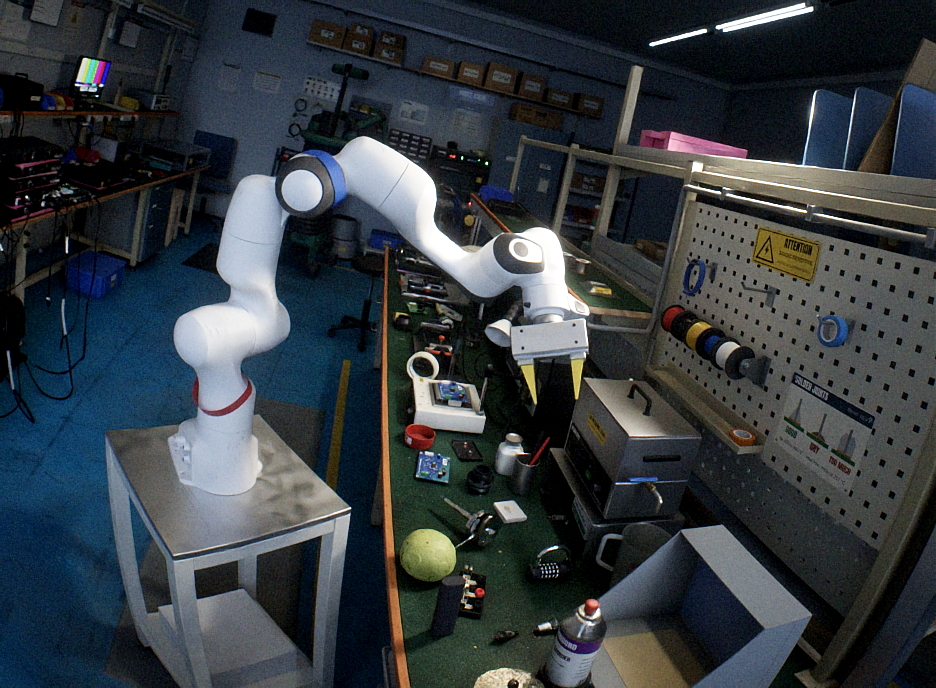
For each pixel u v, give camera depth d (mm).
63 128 2941
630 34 6071
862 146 1090
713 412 1073
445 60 5871
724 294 1184
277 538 736
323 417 2333
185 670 609
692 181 1472
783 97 6130
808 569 737
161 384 2051
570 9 5605
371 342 3443
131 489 680
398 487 1001
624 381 1174
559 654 540
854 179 982
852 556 673
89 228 3112
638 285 1678
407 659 538
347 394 2646
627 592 719
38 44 2487
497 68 6024
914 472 608
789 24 4377
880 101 1114
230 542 657
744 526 973
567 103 6248
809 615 534
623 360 1624
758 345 1027
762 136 6324
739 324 1103
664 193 6834
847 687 485
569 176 2452
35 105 2220
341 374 2854
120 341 2236
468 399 1376
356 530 1608
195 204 5175
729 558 682
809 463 794
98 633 608
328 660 797
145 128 4196
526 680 502
